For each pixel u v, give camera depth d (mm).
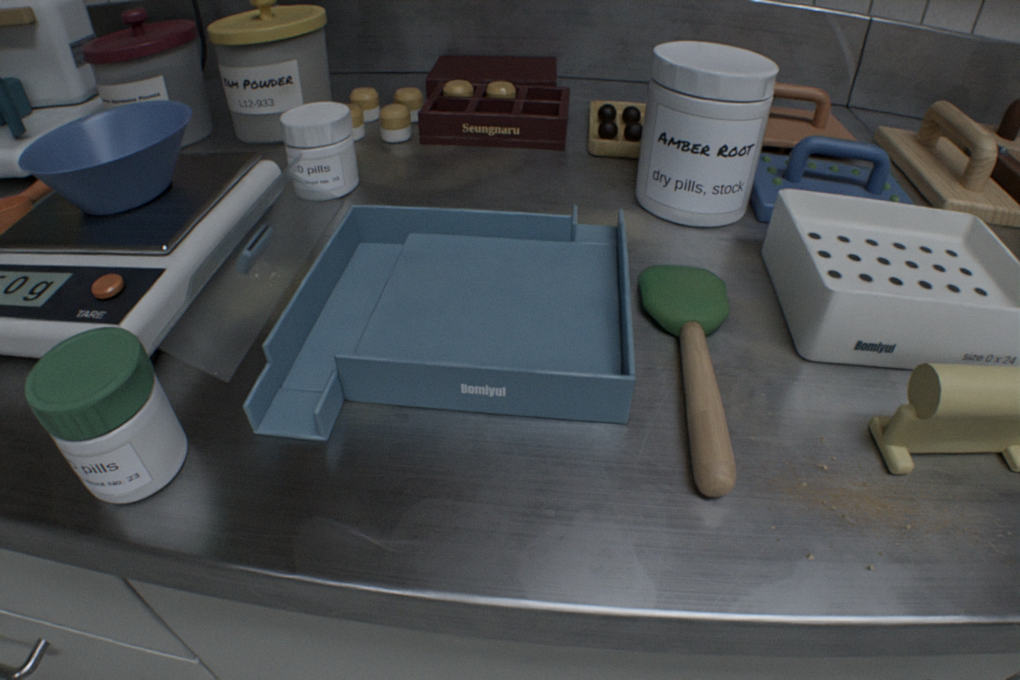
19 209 411
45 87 539
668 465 274
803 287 325
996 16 591
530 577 232
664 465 274
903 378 319
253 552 235
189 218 350
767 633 223
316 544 239
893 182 478
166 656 390
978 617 214
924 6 599
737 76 357
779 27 626
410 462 272
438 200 455
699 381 291
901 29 605
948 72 627
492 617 230
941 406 243
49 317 287
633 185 481
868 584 228
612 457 277
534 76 617
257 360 320
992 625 214
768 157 489
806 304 320
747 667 294
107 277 301
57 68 525
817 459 276
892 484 265
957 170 508
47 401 209
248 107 515
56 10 493
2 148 478
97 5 657
